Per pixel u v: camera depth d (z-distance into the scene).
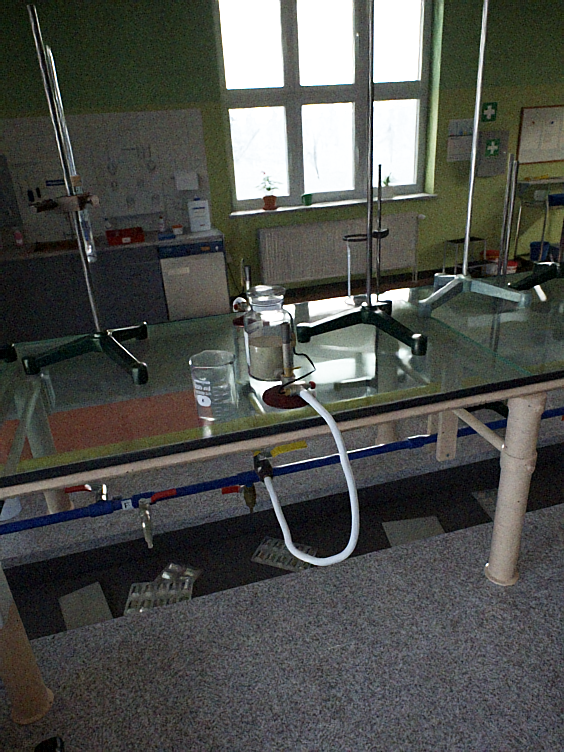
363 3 5.378
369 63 0.973
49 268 4.758
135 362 1.038
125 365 1.037
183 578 1.342
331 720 0.912
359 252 6.031
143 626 1.106
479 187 6.258
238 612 1.125
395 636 1.053
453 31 5.505
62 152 0.960
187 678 0.997
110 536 1.364
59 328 4.982
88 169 5.089
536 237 6.734
